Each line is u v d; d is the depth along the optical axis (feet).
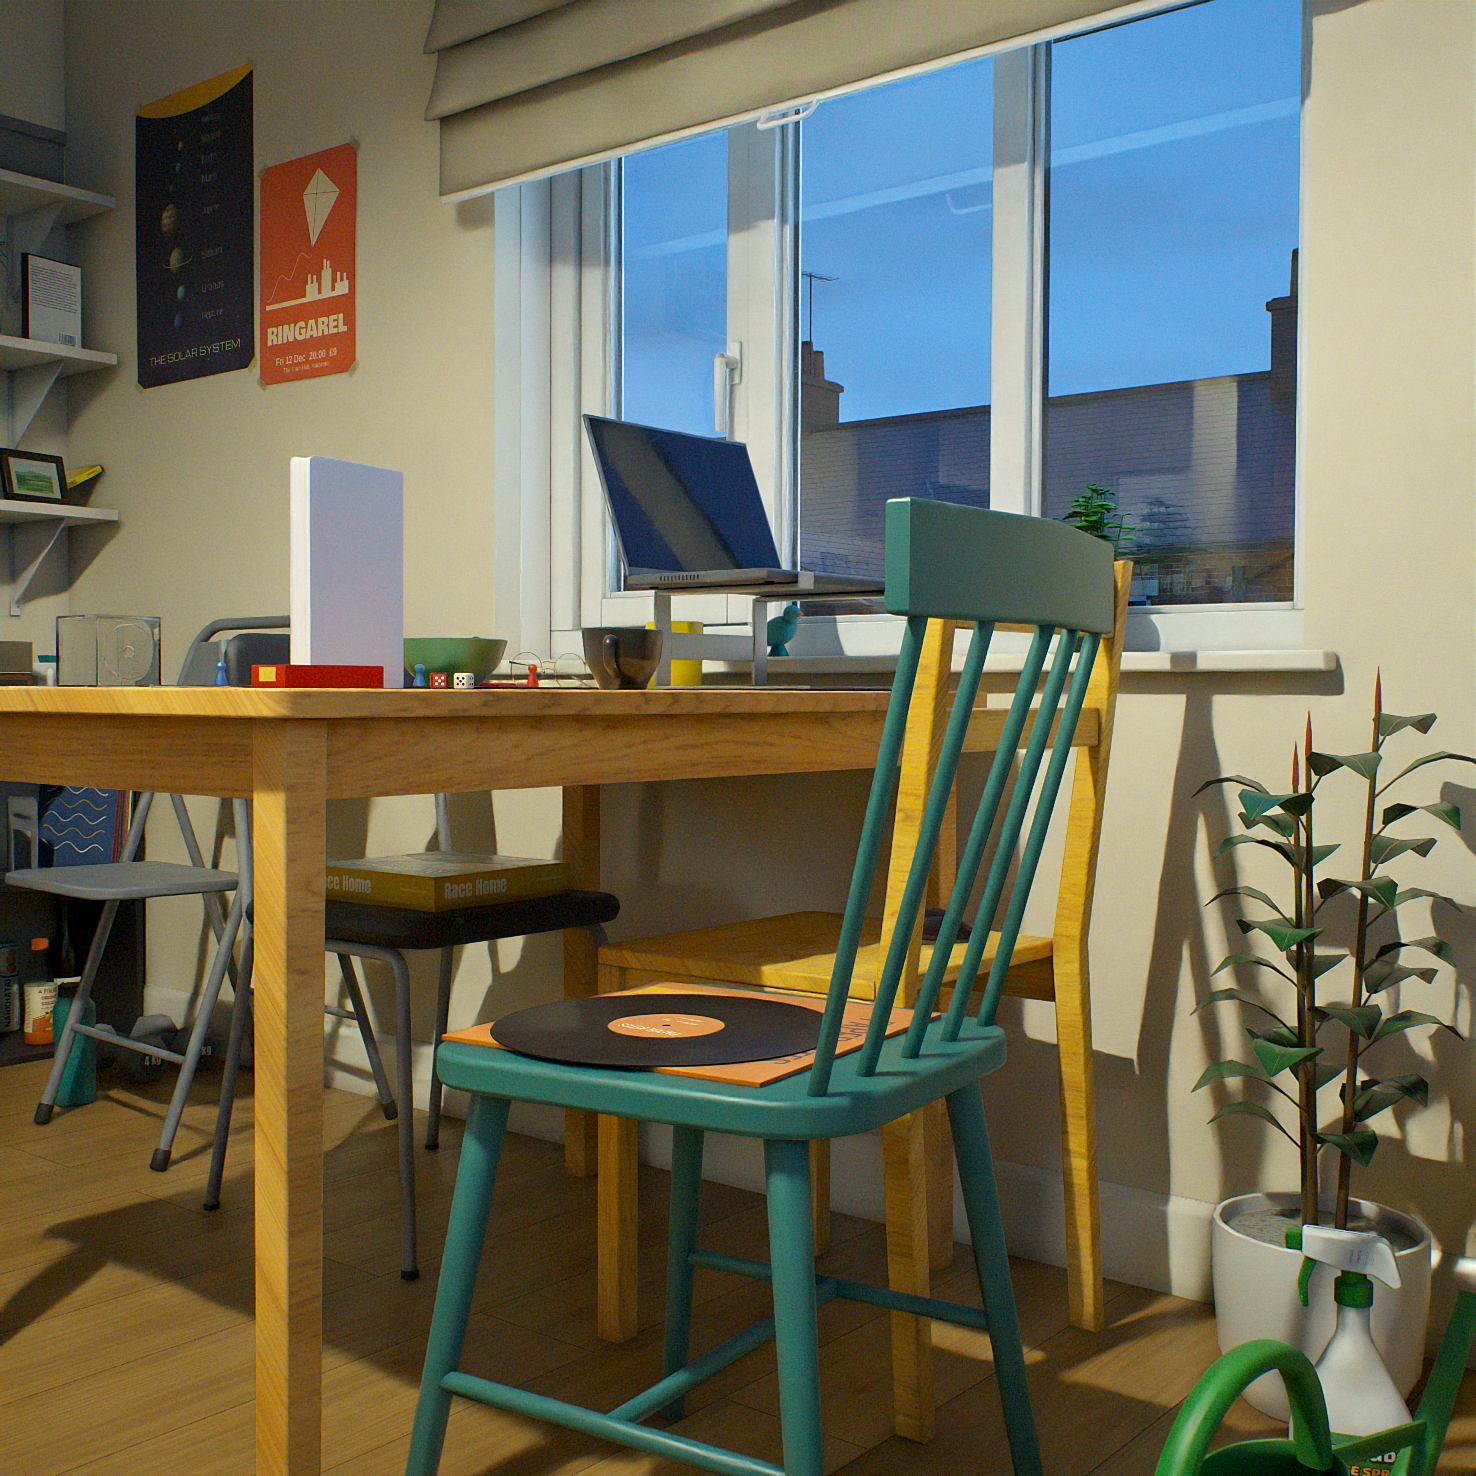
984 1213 4.812
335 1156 8.699
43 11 11.905
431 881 7.180
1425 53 6.073
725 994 5.174
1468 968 6.042
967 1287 6.821
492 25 8.640
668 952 6.095
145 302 11.419
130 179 11.516
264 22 10.509
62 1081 9.705
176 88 11.140
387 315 9.806
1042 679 7.116
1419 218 6.098
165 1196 8.001
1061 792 7.069
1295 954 6.030
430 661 6.945
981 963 6.026
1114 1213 6.905
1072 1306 6.395
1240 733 6.566
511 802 9.217
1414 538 6.132
